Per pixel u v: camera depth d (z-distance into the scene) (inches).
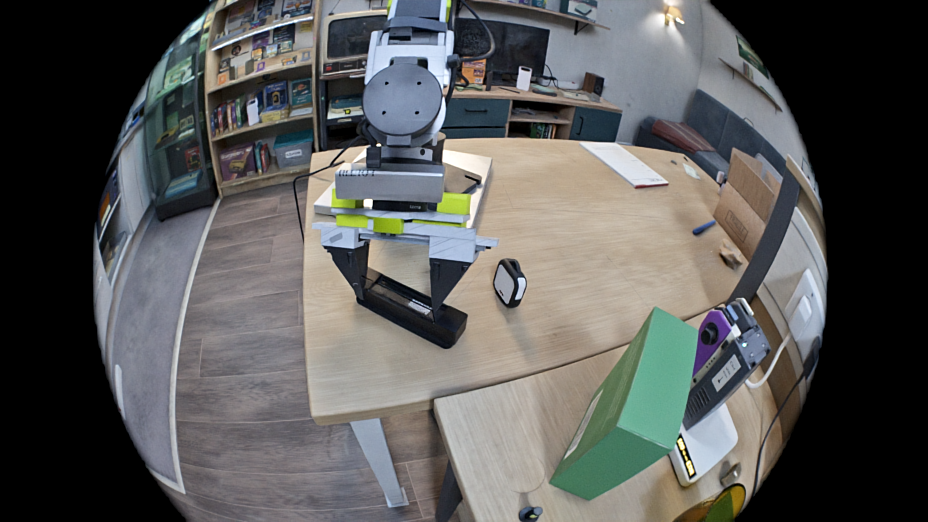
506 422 11.65
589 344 16.30
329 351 14.77
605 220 24.12
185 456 29.65
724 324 9.14
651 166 33.50
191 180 65.73
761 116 70.69
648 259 21.51
